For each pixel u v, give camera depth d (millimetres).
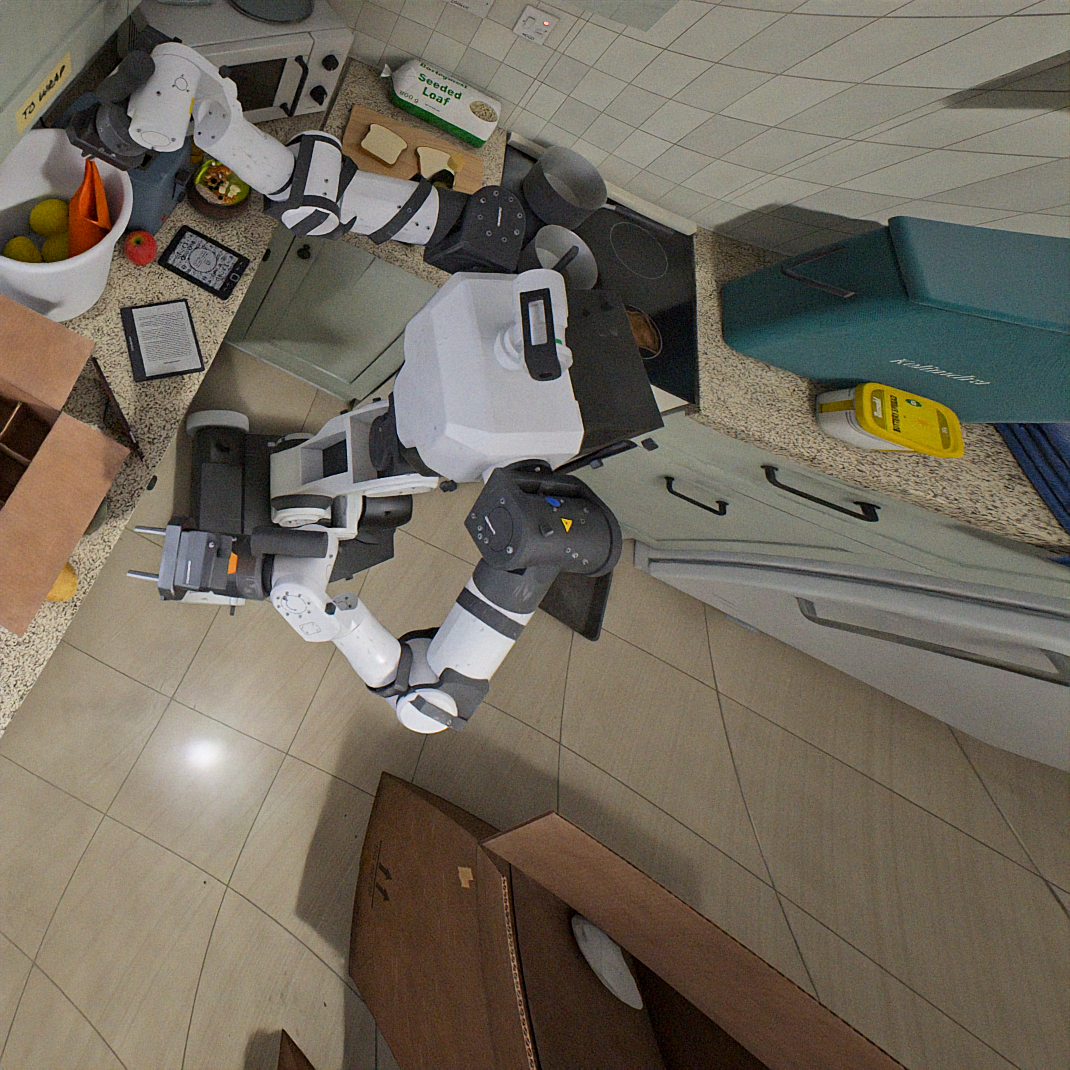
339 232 812
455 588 1719
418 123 1465
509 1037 900
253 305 1787
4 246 1258
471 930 1031
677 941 957
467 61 1385
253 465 1788
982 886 1427
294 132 1442
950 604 1179
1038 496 1004
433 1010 1066
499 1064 948
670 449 1226
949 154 1044
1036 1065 1332
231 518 1694
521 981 1280
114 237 971
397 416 887
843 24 956
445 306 740
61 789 1489
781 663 1583
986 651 1207
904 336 968
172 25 1246
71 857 1394
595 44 1147
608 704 1523
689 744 1486
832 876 1402
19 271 952
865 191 1119
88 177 965
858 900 1391
